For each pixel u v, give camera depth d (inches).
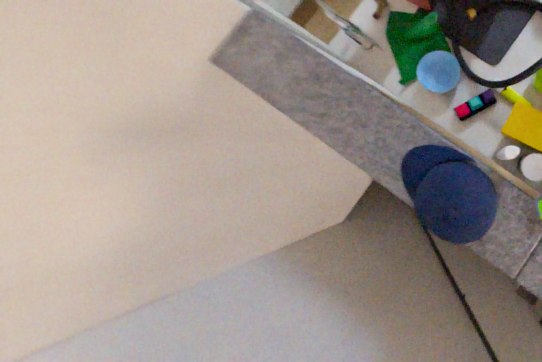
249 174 24.17
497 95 17.53
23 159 12.07
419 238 64.94
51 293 16.21
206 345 22.86
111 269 18.50
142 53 13.37
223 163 21.16
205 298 25.97
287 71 15.66
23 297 15.12
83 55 11.78
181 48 14.58
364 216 58.48
